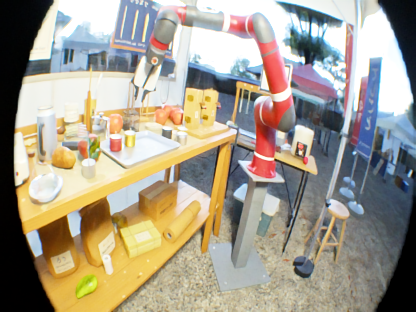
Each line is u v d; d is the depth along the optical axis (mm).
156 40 616
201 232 1652
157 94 1444
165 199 1213
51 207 280
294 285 1230
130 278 734
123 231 891
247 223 1226
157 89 1429
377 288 1017
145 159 596
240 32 795
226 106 12394
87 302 517
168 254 949
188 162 3005
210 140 1016
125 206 1376
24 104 480
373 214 2452
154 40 618
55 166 413
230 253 1471
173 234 1005
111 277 695
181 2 1361
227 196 2319
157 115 1046
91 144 480
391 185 4801
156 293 1009
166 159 676
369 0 614
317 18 19214
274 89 797
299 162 1442
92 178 438
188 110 1045
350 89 1062
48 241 478
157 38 609
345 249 1626
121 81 1091
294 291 1169
